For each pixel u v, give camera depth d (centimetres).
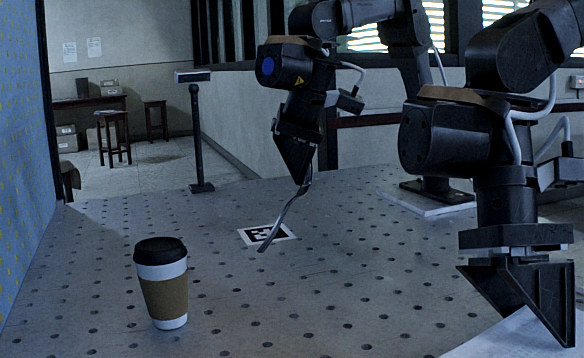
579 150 330.0
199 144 119.3
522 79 38.8
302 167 78.4
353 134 265.1
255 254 79.5
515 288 35.7
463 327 53.5
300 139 74.2
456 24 272.2
